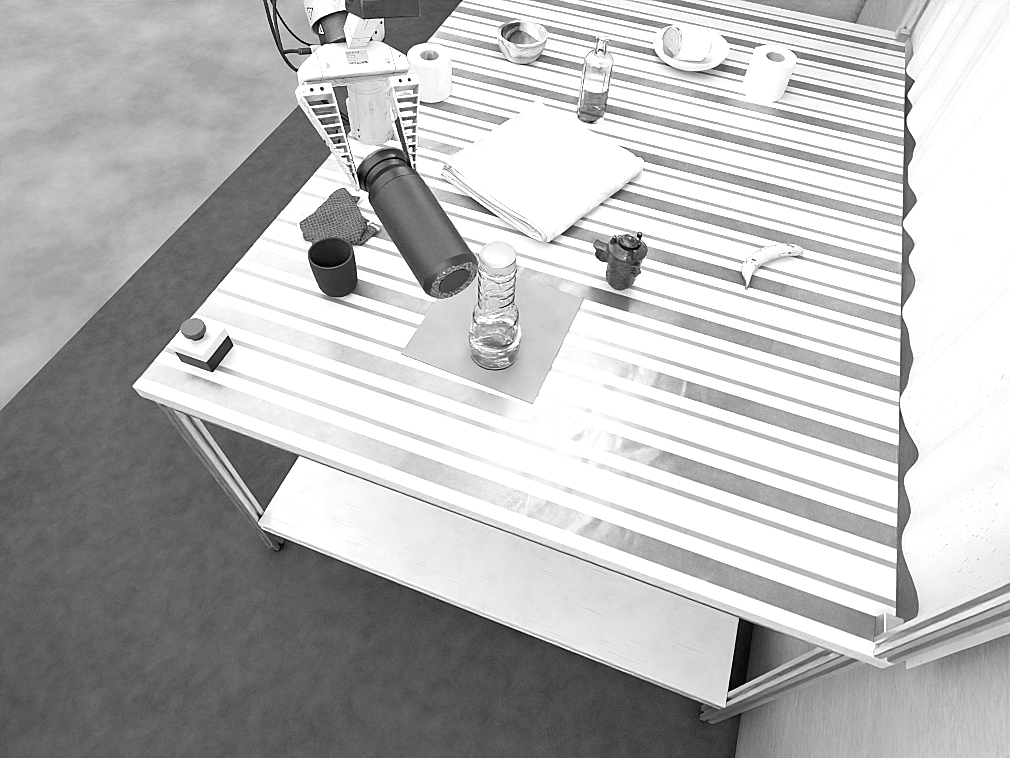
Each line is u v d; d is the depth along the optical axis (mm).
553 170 1442
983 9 1410
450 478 1054
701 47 1725
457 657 1693
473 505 1029
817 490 1064
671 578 972
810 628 938
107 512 1886
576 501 1039
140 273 2422
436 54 1617
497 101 1666
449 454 1079
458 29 1864
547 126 1542
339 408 1123
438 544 1630
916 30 1889
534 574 1594
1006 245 1020
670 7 1982
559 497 1041
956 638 787
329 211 1369
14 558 1801
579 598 1565
